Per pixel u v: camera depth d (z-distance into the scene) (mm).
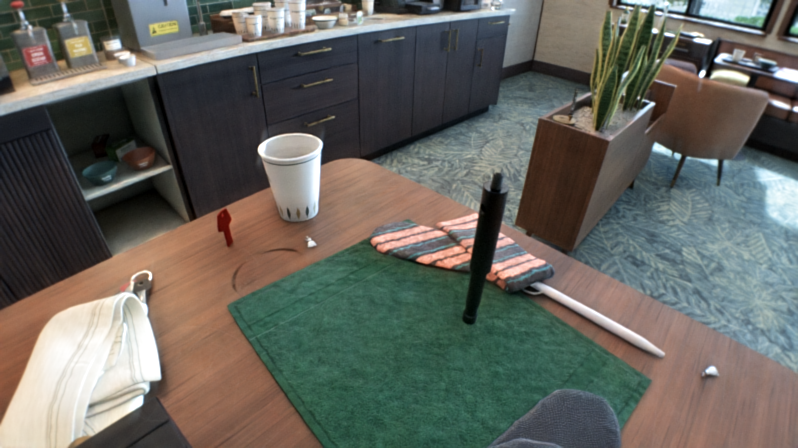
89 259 1583
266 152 570
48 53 1338
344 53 2104
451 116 3108
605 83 1422
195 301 461
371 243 545
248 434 334
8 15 1405
